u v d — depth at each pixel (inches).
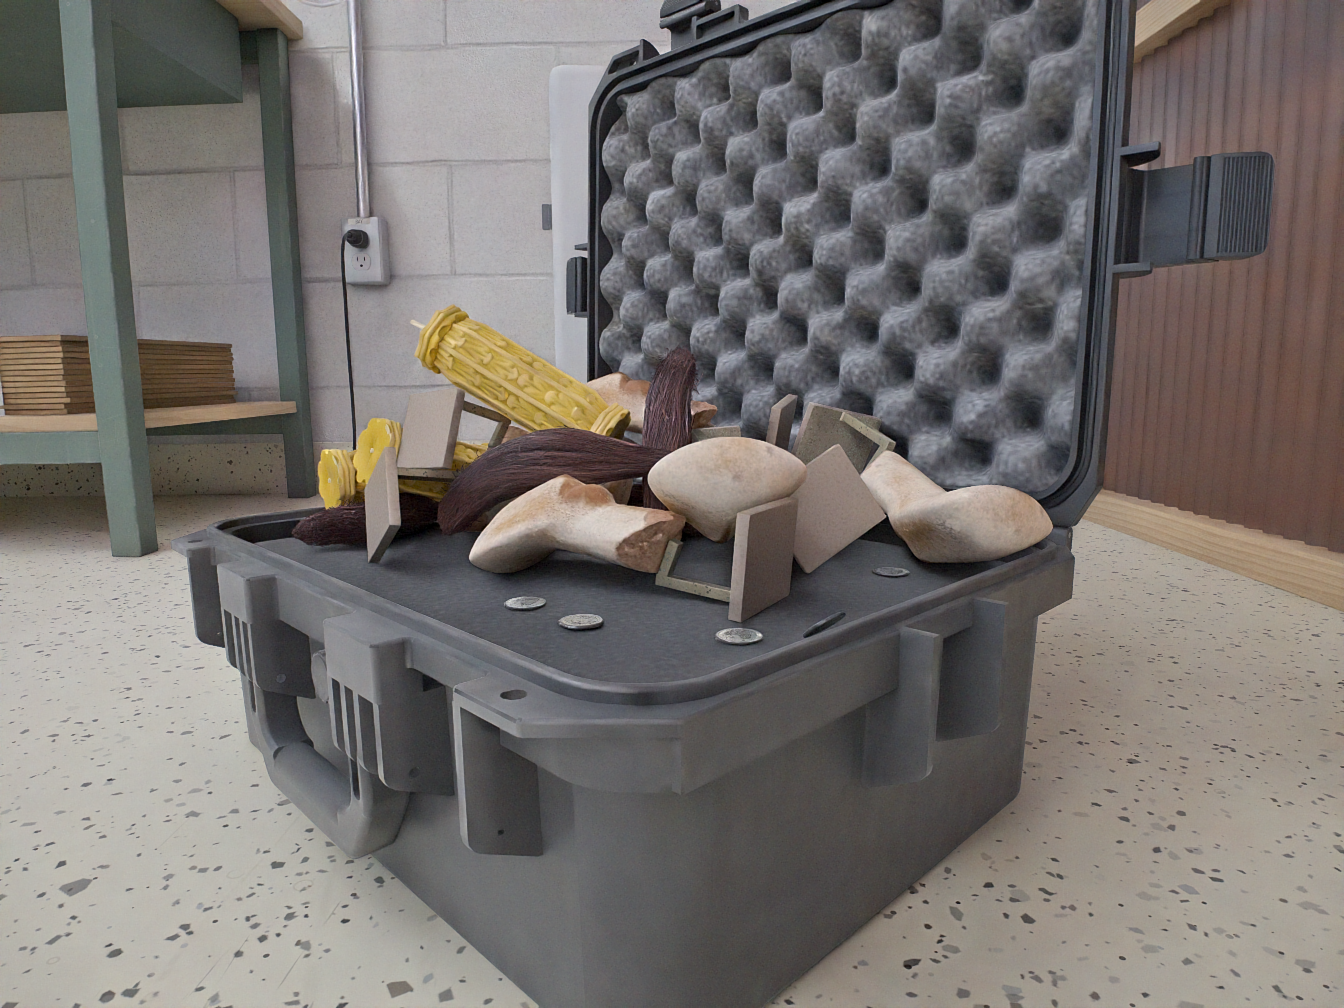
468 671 10.31
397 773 11.49
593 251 26.99
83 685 23.66
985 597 13.33
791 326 22.32
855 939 12.83
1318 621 28.67
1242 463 41.83
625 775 8.75
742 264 23.60
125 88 51.11
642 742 8.68
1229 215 14.90
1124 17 15.21
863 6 19.35
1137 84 50.56
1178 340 47.14
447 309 19.31
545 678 9.43
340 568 17.31
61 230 60.16
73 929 12.97
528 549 15.62
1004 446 18.04
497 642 12.42
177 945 12.66
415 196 59.81
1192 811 16.35
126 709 21.94
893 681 11.55
